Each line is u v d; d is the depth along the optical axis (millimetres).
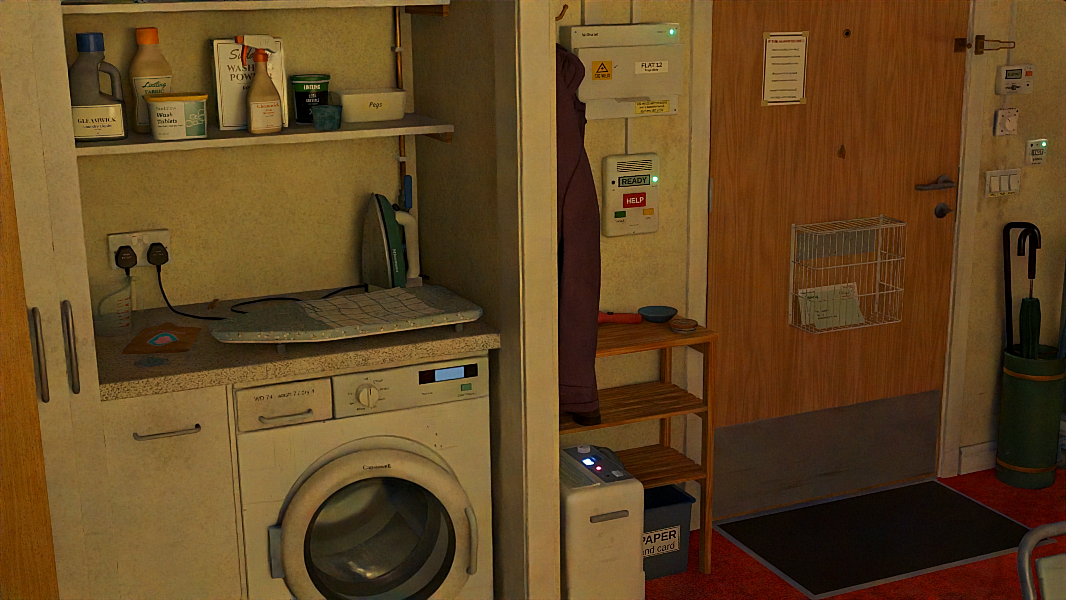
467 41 3007
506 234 2887
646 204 3713
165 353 2866
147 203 3195
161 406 2739
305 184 3343
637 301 3821
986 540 3961
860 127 4005
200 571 2855
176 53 3144
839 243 4063
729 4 3725
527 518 2975
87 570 2641
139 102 3026
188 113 2928
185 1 2929
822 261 3904
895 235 4153
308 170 3338
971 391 4435
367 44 3328
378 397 2965
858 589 3671
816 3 3842
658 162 3700
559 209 2990
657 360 3895
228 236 3293
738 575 3765
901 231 4159
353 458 2895
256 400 2850
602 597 3174
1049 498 4274
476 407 3076
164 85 3038
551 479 2974
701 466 3717
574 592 3138
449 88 3151
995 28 4131
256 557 2936
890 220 4070
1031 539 2121
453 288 3286
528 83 2735
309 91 3152
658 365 3900
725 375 4007
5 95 2383
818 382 4160
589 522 3109
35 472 2526
